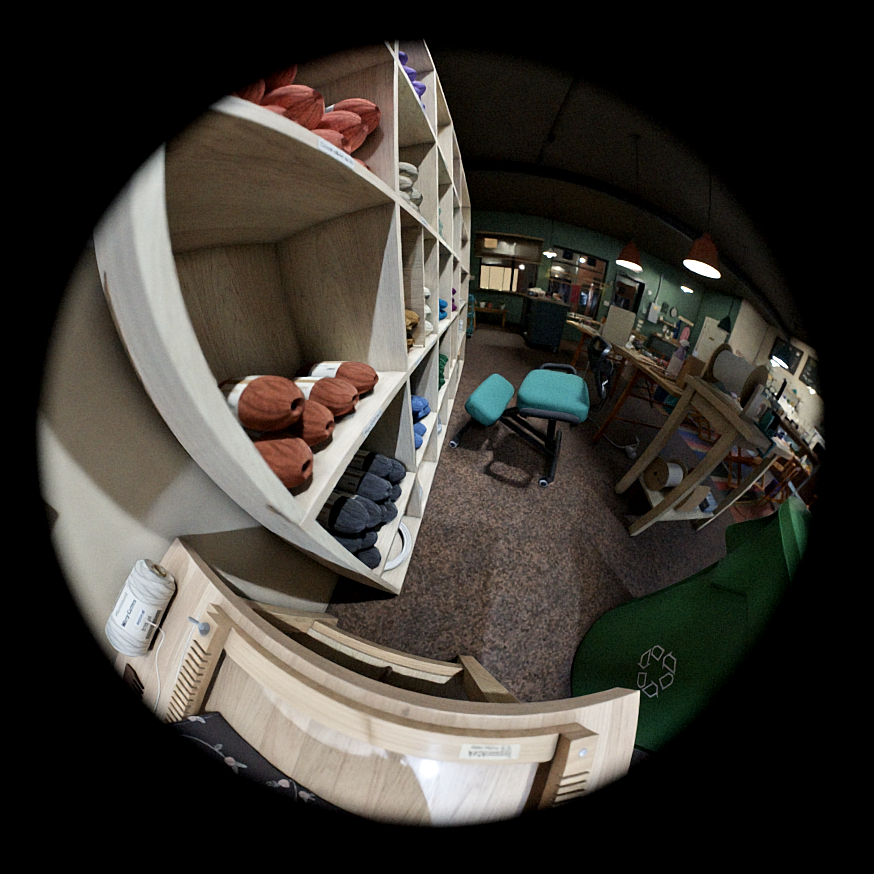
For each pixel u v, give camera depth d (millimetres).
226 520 278
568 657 413
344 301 336
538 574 725
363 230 240
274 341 350
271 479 131
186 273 122
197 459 186
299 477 175
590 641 402
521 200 2209
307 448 193
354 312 349
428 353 729
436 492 1104
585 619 519
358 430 273
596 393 2023
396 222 227
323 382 267
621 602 520
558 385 894
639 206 891
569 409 787
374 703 82
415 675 336
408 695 100
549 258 3369
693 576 226
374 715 67
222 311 213
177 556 140
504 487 1113
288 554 455
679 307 2559
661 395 1891
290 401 165
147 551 103
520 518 957
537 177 1217
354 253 270
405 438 551
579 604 578
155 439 143
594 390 2081
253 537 344
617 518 864
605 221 1888
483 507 1022
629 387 1001
